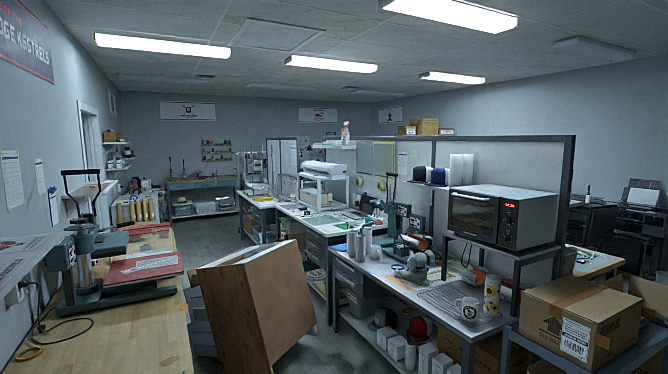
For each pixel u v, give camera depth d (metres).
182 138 7.097
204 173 7.395
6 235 1.498
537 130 5.226
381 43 3.374
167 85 5.929
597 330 1.271
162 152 6.949
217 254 4.967
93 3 2.302
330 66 4.145
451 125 6.770
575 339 1.339
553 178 1.890
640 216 3.636
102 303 1.802
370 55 3.867
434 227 2.768
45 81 2.197
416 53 3.782
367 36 3.137
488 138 2.242
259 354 2.225
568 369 1.346
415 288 2.051
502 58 4.027
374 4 2.379
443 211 2.666
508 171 2.137
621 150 4.274
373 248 2.542
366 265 2.437
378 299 2.858
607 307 1.384
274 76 5.153
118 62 4.107
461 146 2.459
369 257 2.599
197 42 3.290
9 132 1.610
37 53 2.074
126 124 6.584
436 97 7.078
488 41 3.308
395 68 4.604
